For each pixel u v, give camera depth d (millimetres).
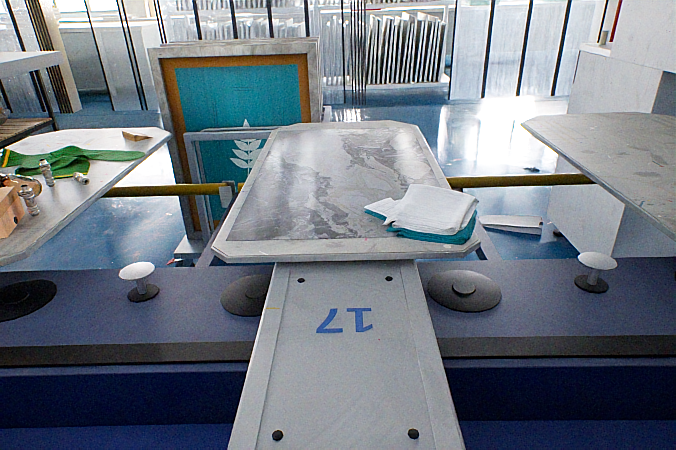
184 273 867
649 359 630
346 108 5494
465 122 4722
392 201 912
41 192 1035
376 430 476
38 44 4874
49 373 647
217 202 2243
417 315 637
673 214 828
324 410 501
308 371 553
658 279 797
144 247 2575
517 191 3090
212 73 1968
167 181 3497
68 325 741
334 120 4997
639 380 632
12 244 816
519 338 666
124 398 663
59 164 1187
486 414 667
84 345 687
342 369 554
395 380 535
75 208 948
